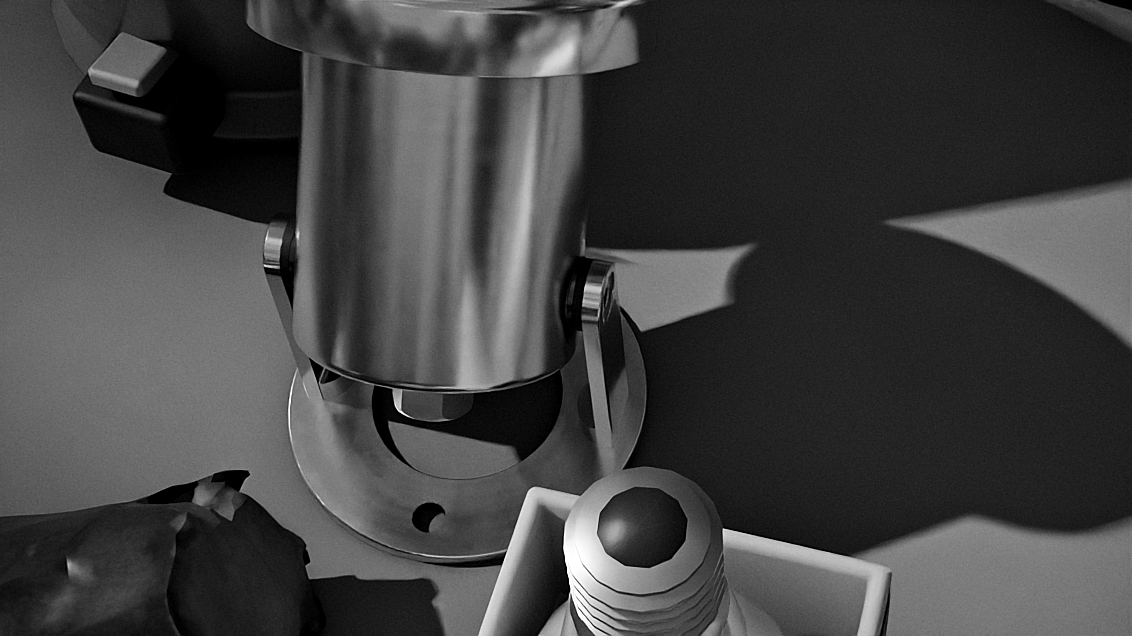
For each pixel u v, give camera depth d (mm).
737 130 504
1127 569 426
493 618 381
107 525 387
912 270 475
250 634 390
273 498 451
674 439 452
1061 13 519
